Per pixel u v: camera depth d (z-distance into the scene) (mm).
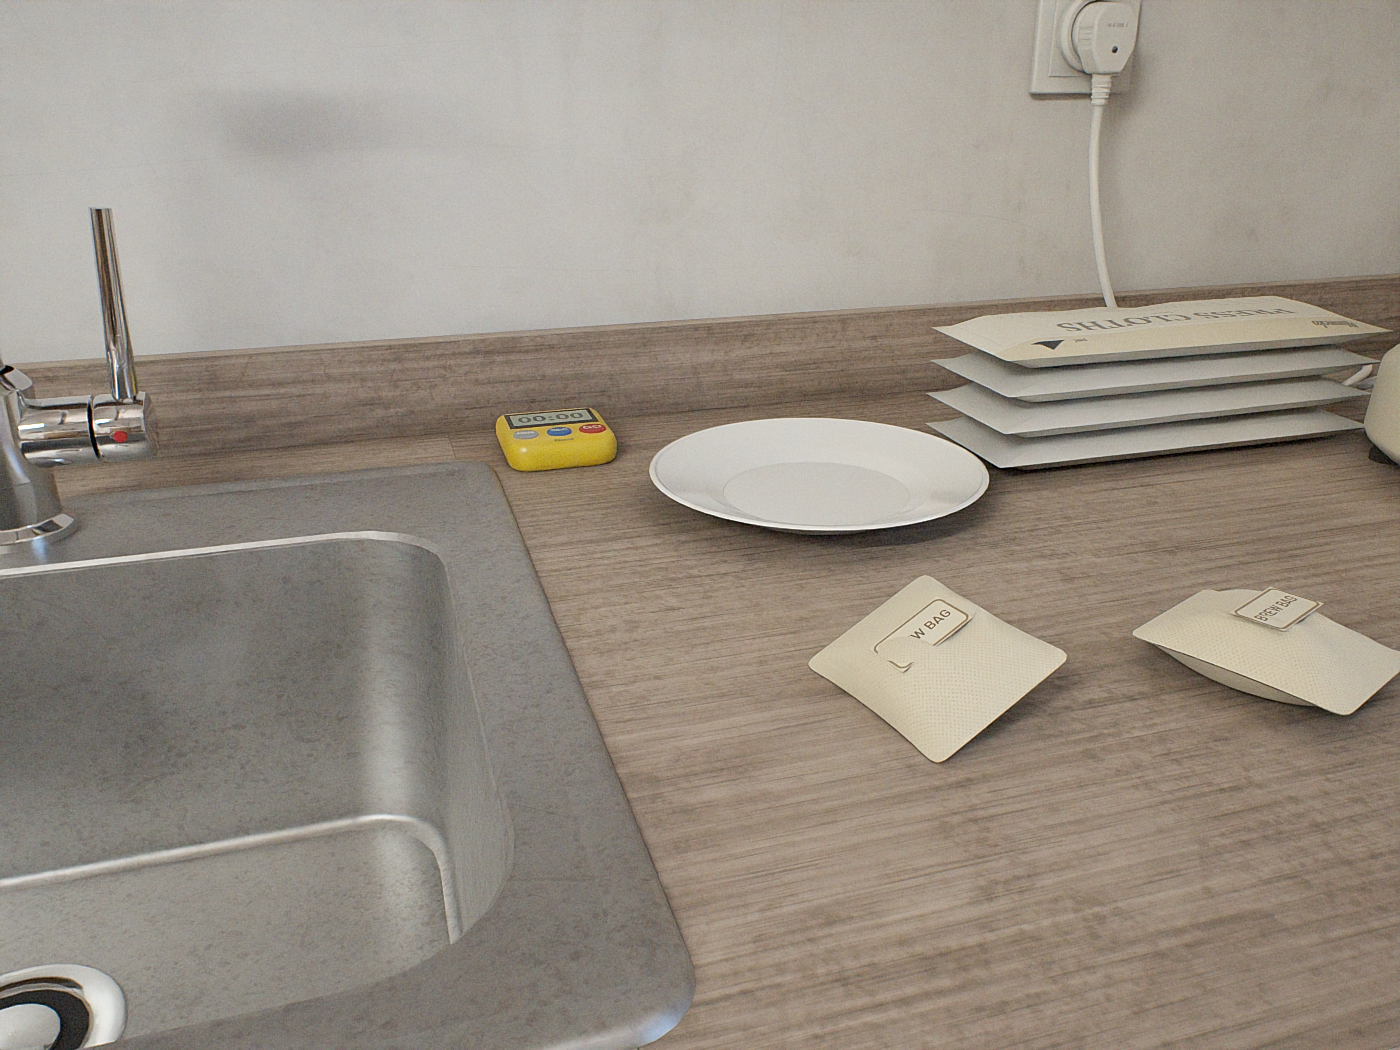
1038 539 554
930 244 807
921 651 397
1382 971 288
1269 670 397
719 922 305
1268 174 870
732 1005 278
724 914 308
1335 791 360
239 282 681
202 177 654
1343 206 902
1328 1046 266
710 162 739
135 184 646
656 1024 270
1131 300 838
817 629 465
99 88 624
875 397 797
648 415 756
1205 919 306
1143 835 339
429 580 551
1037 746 384
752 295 781
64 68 615
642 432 720
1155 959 292
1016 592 498
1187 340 635
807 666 436
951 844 336
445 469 646
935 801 356
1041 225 828
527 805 350
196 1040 265
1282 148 865
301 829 595
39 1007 481
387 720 588
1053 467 655
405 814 602
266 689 569
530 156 704
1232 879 321
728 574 517
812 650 448
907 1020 273
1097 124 777
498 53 677
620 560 532
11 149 622
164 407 665
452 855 569
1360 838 338
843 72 743
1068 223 834
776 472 634
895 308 790
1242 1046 266
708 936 300
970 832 341
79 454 540
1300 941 298
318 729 583
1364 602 488
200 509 589
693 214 748
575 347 725
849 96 750
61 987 495
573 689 413
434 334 726
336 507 591
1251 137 853
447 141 687
